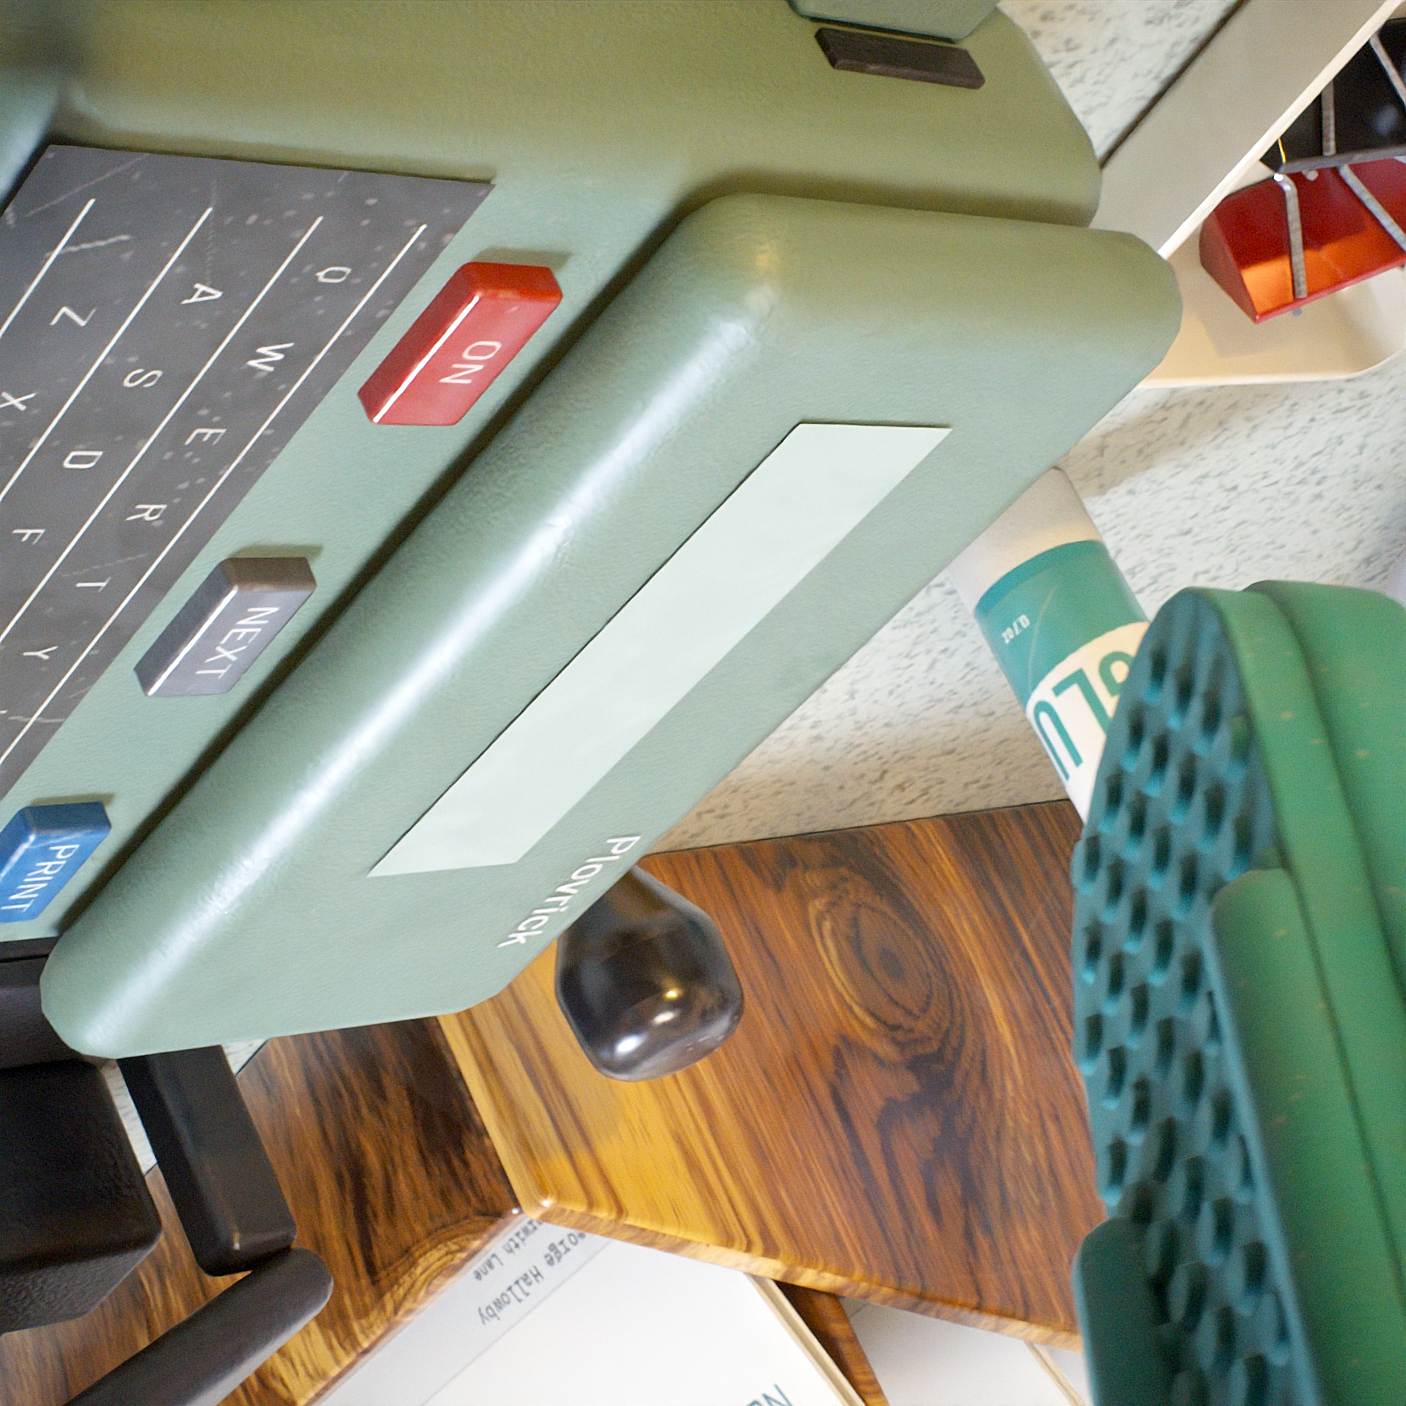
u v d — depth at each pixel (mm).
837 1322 563
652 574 353
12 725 358
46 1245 491
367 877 392
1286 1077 124
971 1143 595
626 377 326
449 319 319
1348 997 127
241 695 377
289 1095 587
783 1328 557
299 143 290
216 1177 484
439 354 322
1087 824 164
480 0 310
